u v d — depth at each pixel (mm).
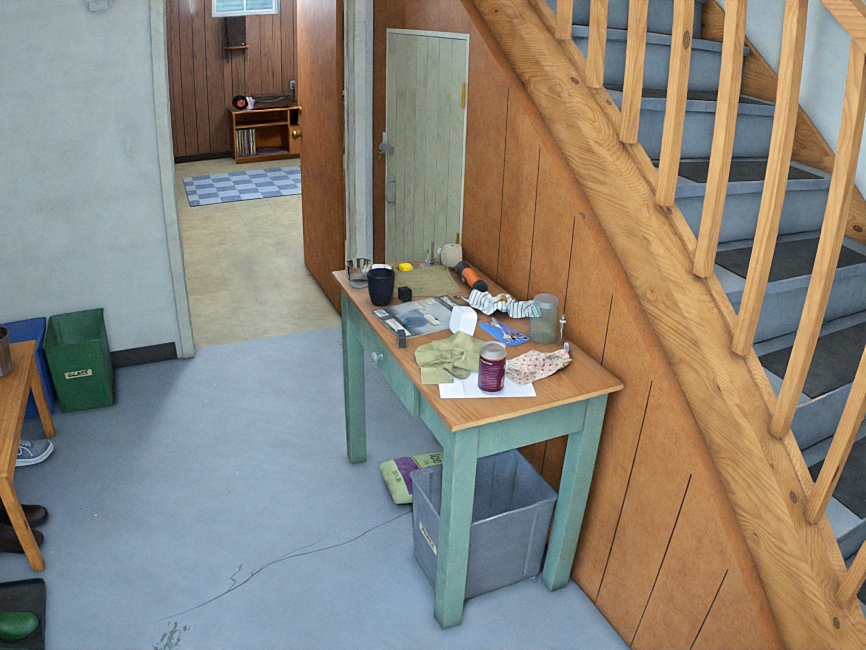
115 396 3005
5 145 2592
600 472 1857
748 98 2054
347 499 2432
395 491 2393
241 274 4413
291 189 6387
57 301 2984
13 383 2218
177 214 3141
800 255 1691
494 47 2089
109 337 3167
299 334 3637
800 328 1165
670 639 1601
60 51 2531
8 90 2499
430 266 2335
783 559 1274
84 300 3040
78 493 2355
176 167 7391
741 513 1398
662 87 2079
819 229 1944
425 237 2835
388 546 2213
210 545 2173
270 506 2378
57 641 1702
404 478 2422
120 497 2360
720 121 1276
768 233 1211
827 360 1517
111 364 3133
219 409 2949
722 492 1439
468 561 1906
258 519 2310
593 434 1757
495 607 1965
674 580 1576
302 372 3270
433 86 2522
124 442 2682
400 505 2409
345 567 2116
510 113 2028
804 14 1028
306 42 3710
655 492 1626
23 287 2884
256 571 2078
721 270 1565
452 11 2265
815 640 1177
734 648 1362
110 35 2596
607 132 1637
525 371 1690
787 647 1256
